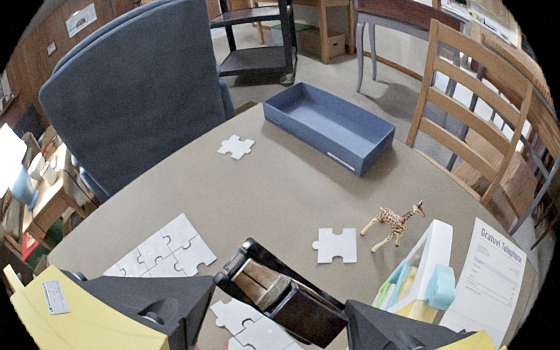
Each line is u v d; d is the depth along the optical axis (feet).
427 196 1.221
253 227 1.261
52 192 2.369
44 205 2.241
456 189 1.208
